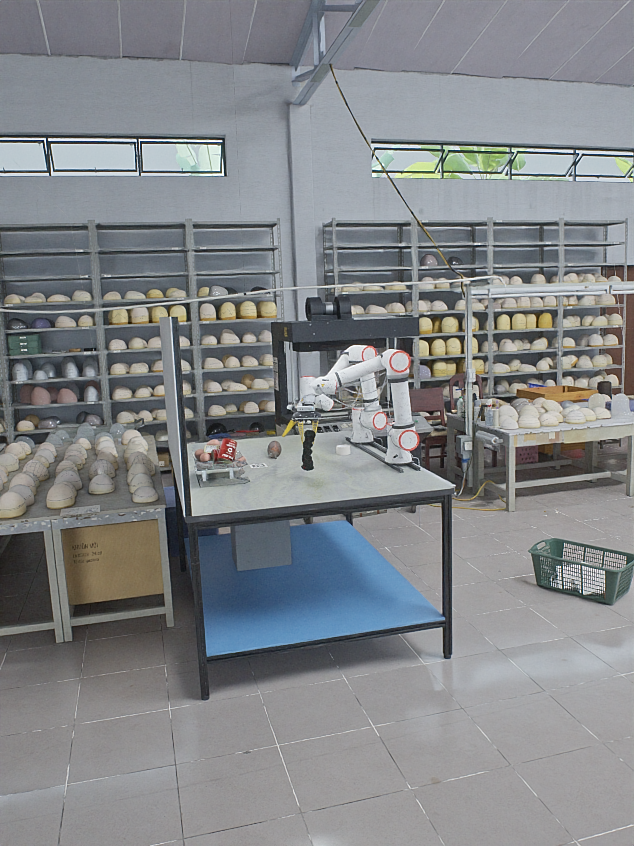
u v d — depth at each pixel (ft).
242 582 13.292
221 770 8.938
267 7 23.123
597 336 29.960
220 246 25.240
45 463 16.272
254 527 13.836
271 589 12.903
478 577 15.007
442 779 8.594
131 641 12.653
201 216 26.654
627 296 32.827
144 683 11.168
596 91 30.209
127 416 25.333
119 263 26.125
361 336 18.731
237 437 26.546
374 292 27.003
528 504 20.273
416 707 10.203
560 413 21.526
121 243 26.040
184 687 11.008
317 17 23.290
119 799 8.441
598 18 25.351
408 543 17.364
